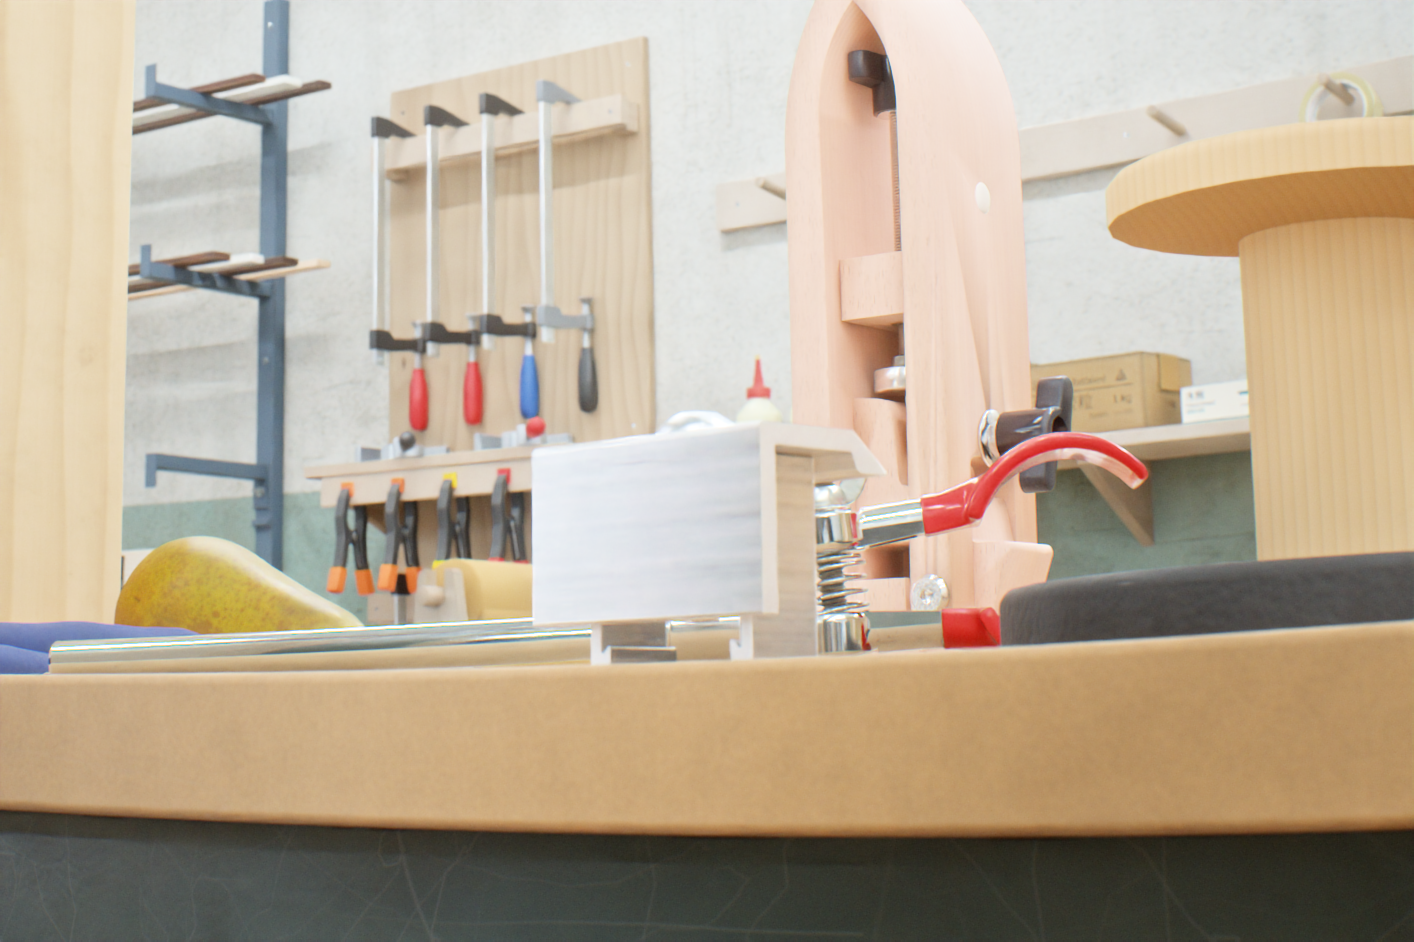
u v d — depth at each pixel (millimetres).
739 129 3855
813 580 417
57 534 1321
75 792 455
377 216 4142
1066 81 3490
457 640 561
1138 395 3138
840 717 352
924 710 343
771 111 3822
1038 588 430
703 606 405
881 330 817
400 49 4372
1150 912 348
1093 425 3175
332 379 4324
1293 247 448
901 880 376
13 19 1365
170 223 4680
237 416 4461
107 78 1406
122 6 1424
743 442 406
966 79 807
